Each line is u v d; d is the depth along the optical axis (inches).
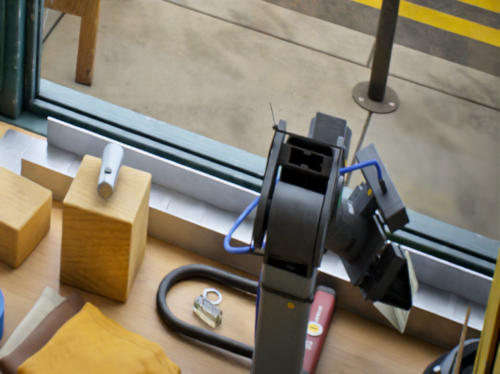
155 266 79.85
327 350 75.87
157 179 85.43
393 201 69.54
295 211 56.83
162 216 81.03
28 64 89.10
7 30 87.23
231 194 83.73
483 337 40.62
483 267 81.90
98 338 73.53
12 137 87.86
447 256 82.54
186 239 80.99
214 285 79.09
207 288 78.83
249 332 76.35
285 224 56.80
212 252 80.62
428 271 80.45
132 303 77.20
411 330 77.36
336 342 76.45
